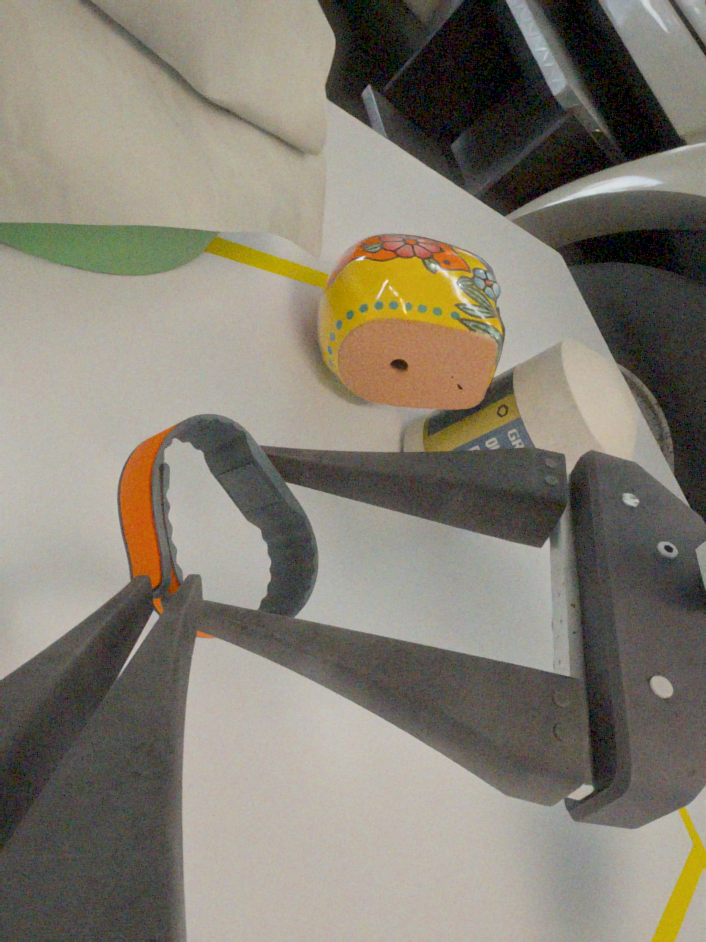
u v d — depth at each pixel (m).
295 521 0.221
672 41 1.461
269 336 0.397
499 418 0.389
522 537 0.218
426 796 0.322
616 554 0.180
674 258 1.962
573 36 1.970
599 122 1.547
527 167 1.560
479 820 0.342
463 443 0.407
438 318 0.355
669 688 0.152
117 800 0.078
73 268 0.307
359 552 0.368
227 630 0.171
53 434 0.260
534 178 1.599
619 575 0.175
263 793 0.258
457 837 0.325
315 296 0.459
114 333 0.307
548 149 1.522
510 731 0.147
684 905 0.457
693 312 1.212
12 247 0.286
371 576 0.366
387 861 0.287
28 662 0.113
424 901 0.293
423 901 0.292
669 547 0.181
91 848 0.070
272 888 0.243
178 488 0.294
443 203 0.772
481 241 0.818
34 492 0.244
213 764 0.248
